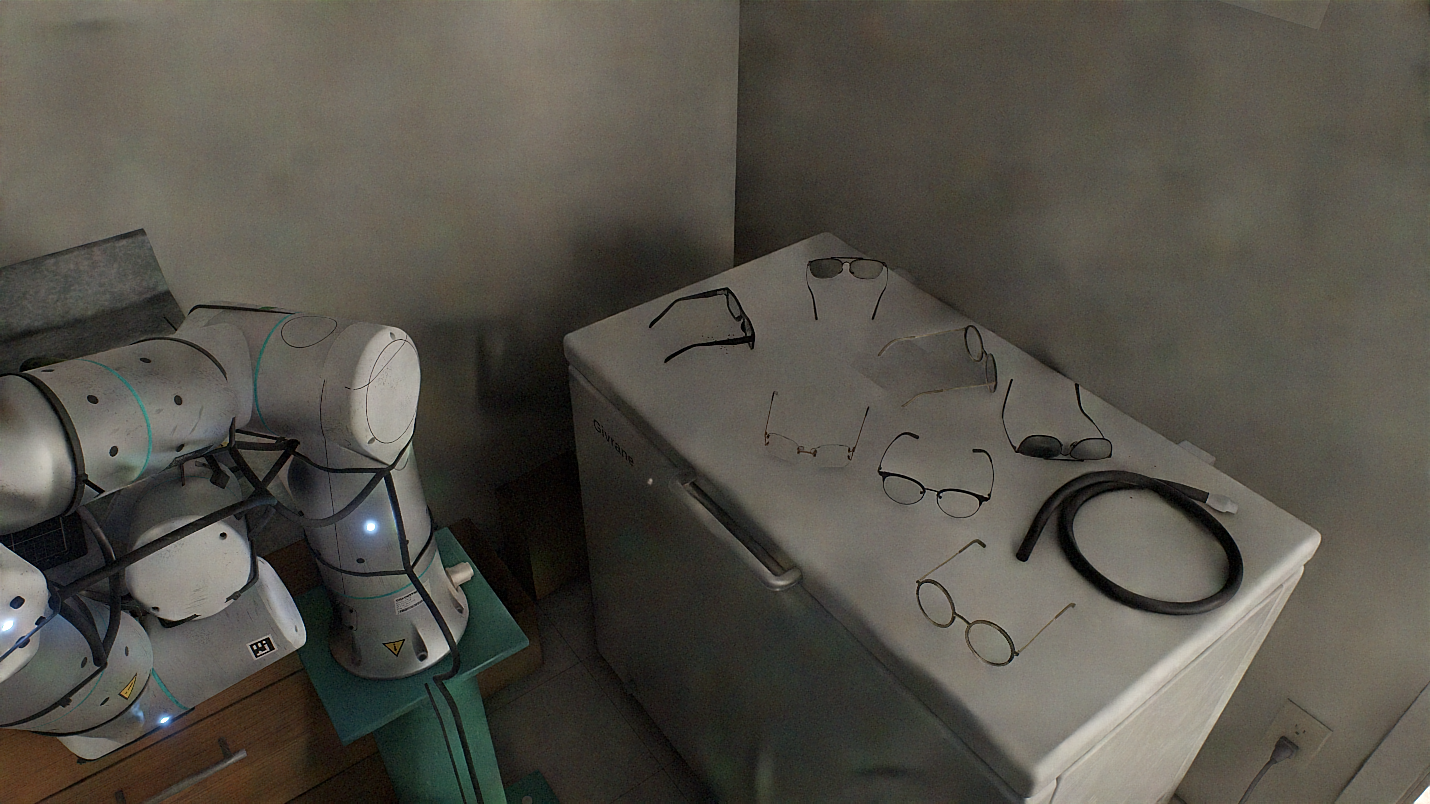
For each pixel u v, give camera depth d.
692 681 1.682
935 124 1.648
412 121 1.658
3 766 1.149
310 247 1.665
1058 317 1.592
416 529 1.038
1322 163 1.179
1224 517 1.262
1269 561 1.205
